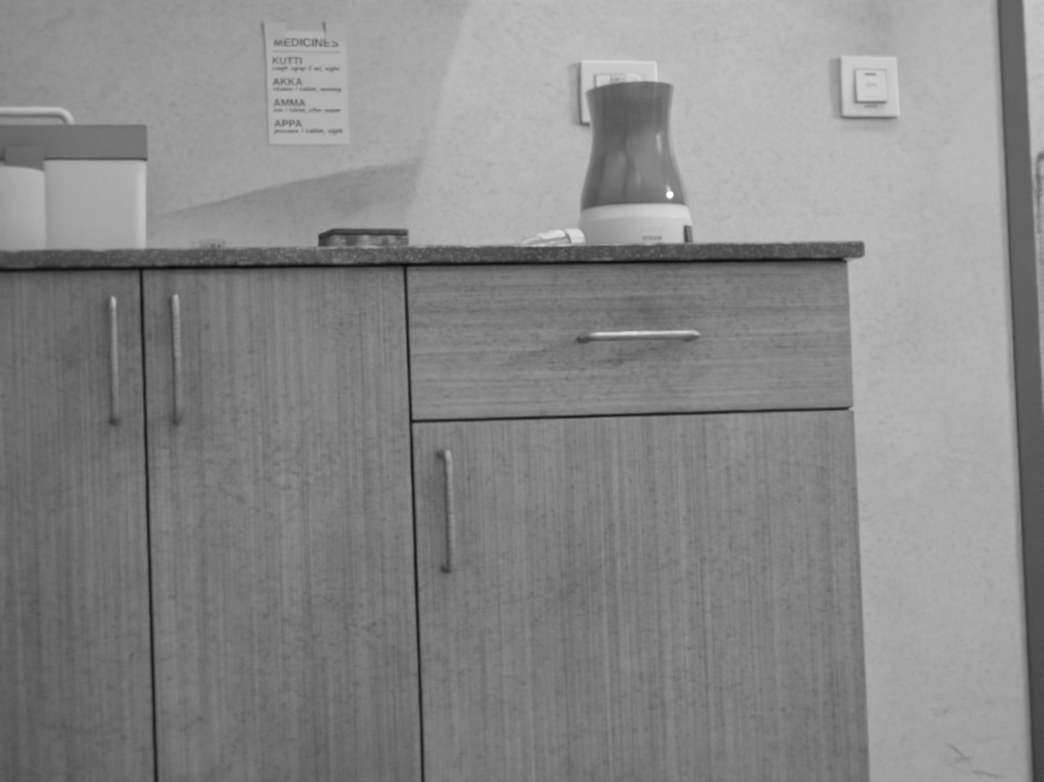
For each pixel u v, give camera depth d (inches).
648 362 99.29
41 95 109.08
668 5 116.98
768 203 117.74
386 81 113.20
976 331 120.19
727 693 99.38
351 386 96.07
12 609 92.25
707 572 99.44
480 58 114.42
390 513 96.19
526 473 97.71
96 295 93.70
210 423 94.56
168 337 94.33
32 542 92.57
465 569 96.85
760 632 99.89
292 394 95.45
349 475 95.86
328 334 95.95
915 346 119.30
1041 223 195.28
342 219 112.30
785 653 100.12
